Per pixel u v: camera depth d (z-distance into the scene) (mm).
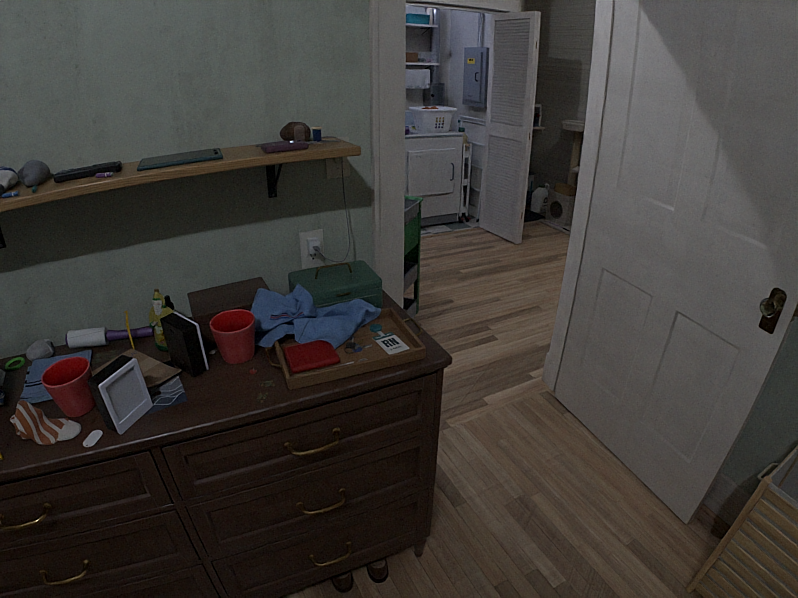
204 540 1015
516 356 2583
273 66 1075
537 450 1940
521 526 1596
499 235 4295
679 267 1437
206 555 1042
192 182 1115
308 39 1079
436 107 4216
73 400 828
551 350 2267
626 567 1403
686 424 1494
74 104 903
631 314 1689
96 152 974
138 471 858
